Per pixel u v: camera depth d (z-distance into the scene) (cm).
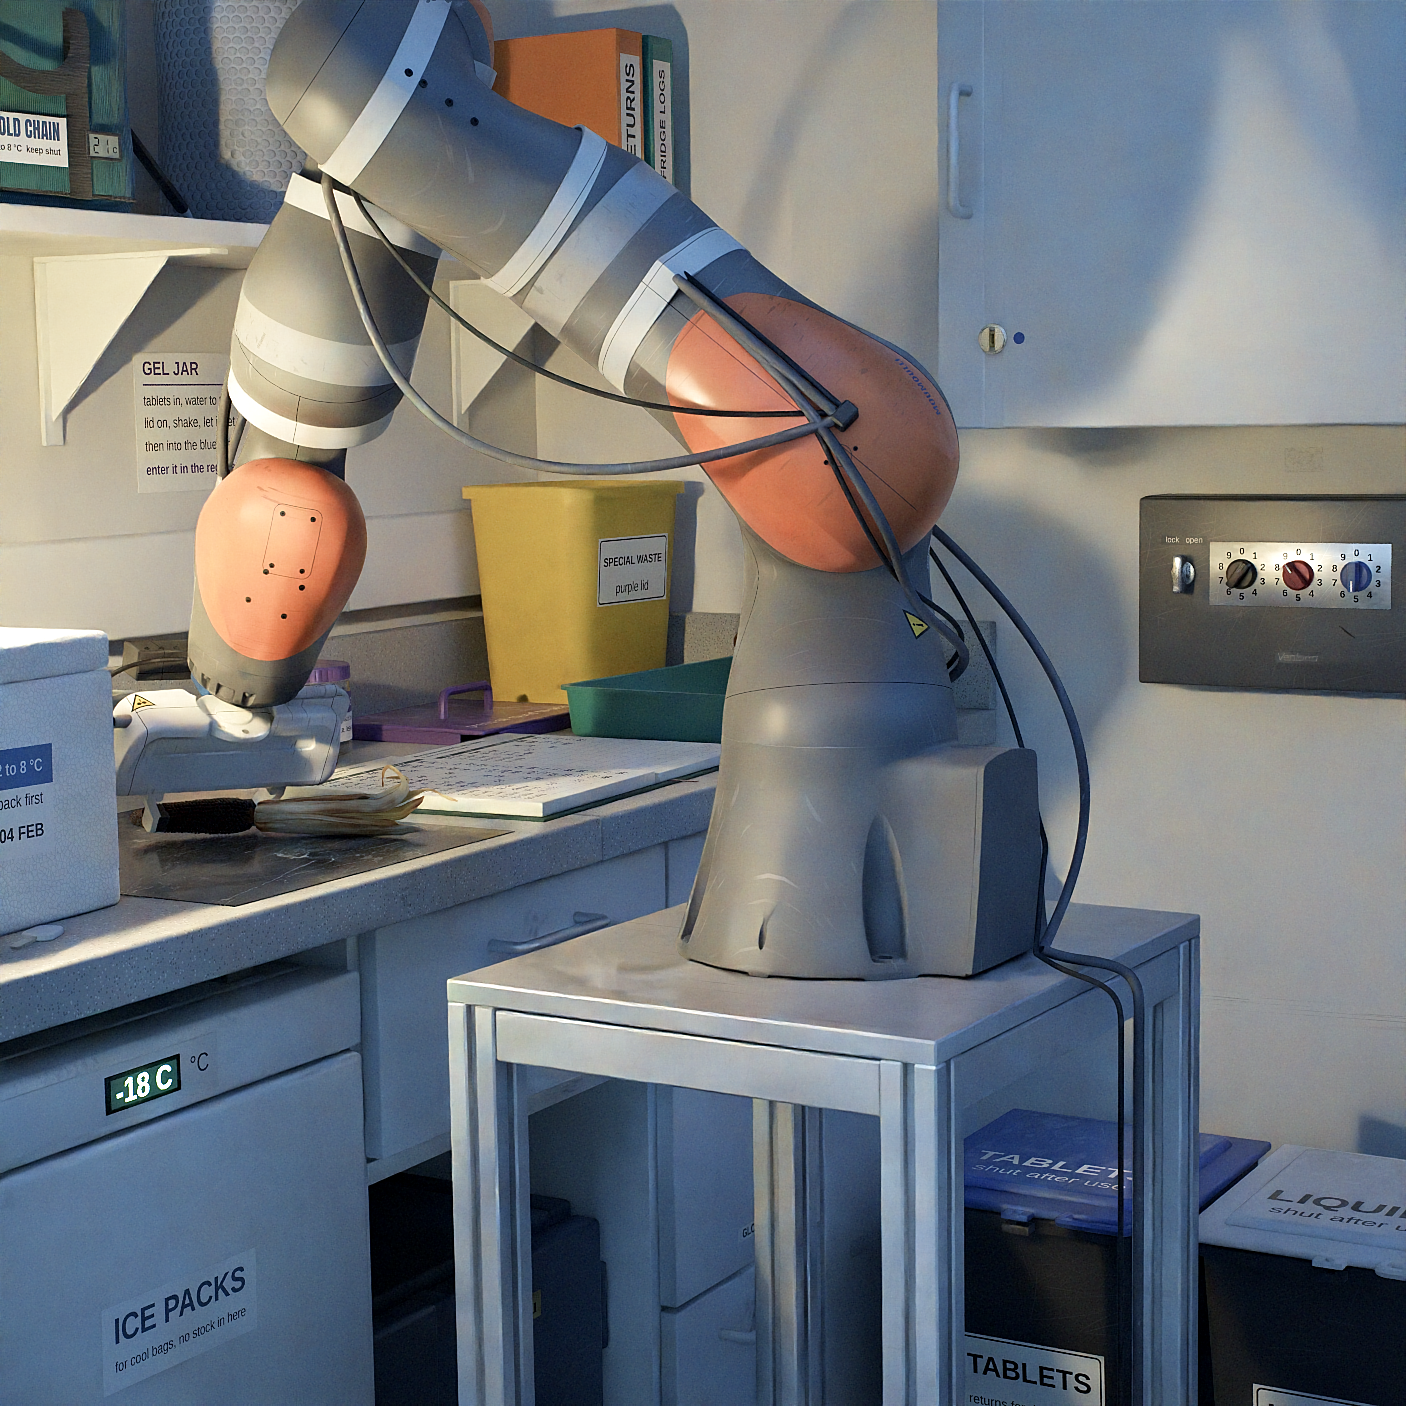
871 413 173.7
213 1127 184.2
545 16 316.3
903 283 296.5
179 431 265.9
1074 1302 255.7
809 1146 219.3
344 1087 197.2
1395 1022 277.3
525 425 321.2
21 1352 168.6
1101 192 253.1
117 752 205.5
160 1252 179.9
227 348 272.2
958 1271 165.8
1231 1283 247.0
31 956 169.5
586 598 294.2
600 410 318.5
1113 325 254.0
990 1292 260.2
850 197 298.6
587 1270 240.8
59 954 169.9
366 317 182.7
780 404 174.0
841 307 300.7
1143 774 288.5
